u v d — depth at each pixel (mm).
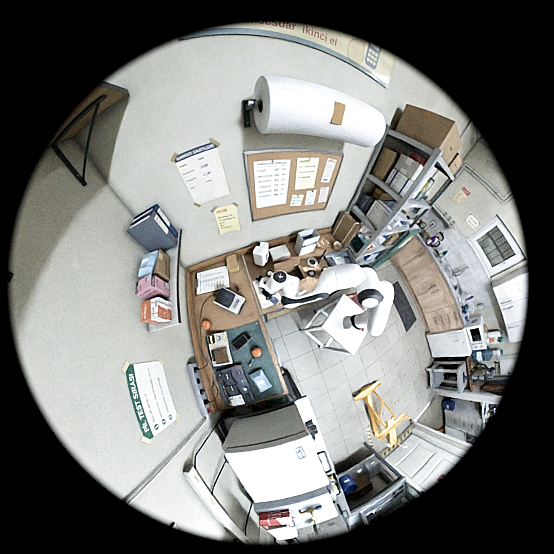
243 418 581
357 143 309
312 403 1213
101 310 225
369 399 1066
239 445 332
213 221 739
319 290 531
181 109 168
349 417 1050
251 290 977
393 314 1624
